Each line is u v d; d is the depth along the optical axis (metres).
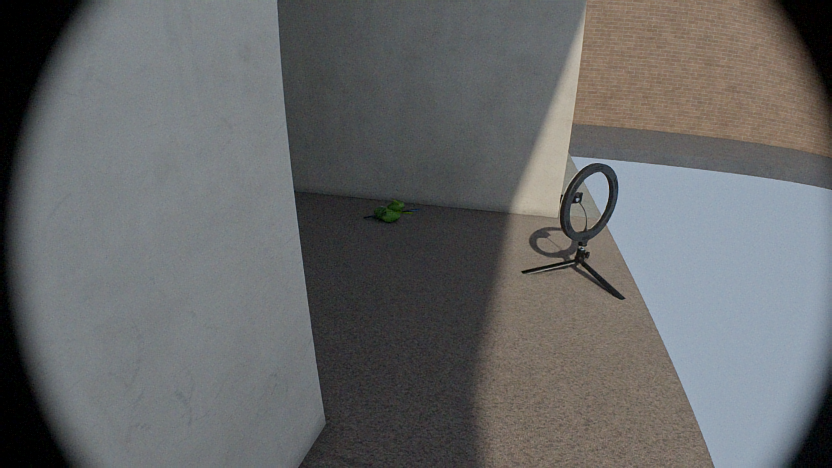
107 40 0.232
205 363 0.376
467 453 0.629
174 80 0.299
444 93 1.728
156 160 0.295
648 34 6.604
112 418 0.271
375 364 0.834
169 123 0.302
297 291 0.538
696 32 6.343
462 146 1.801
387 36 1.693
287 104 1.954
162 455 0.323
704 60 6.488
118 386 0.277
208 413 0.384
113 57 0.241
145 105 0.276
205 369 0.377
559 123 1.648
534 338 0.933
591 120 7.495
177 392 0.341
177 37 0.292
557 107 1.624
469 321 0.996
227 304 0.402
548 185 1.765
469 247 1.454
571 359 0.861
